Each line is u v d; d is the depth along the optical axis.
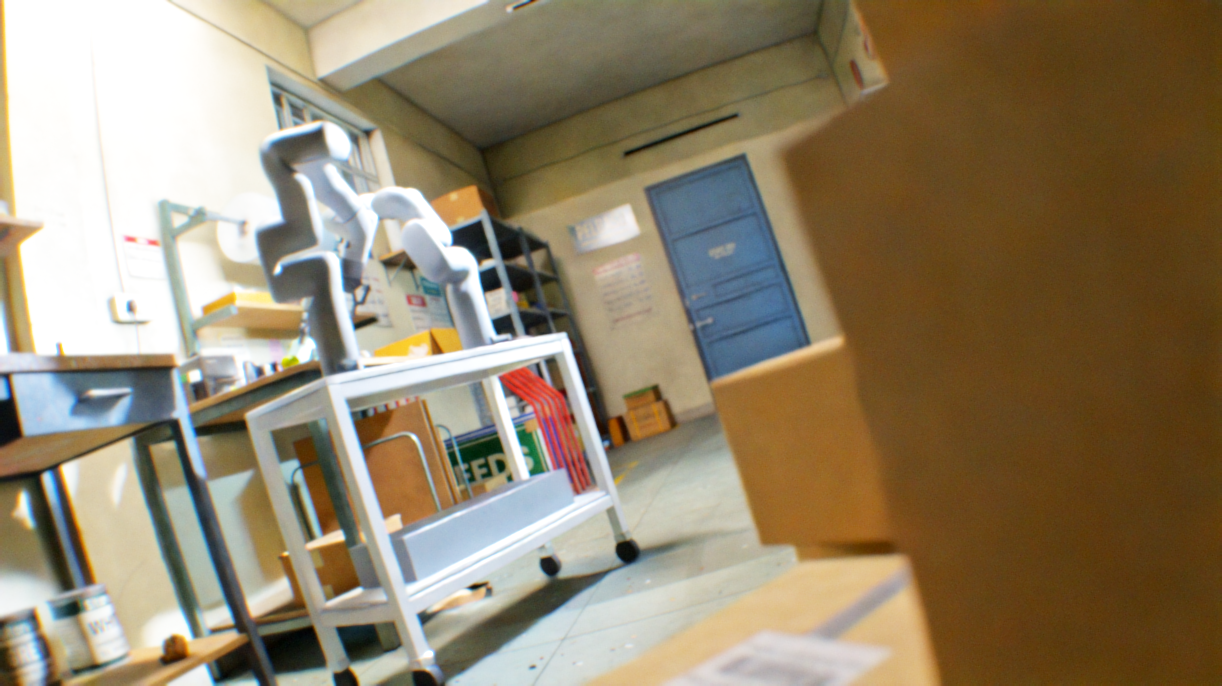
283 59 3.945
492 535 1.882
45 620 1.583
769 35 6.834
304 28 4.306
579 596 2.035
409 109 5.832
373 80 5.241
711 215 7.243
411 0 4.209
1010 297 0.236
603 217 7.373
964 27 0.428
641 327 7.322
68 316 1.930
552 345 2.230
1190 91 0.165
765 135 7.124
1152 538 0.204
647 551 2.330
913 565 0.301
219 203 3.025
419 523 1.872
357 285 2.147
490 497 2.000
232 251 2.857
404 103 5.757
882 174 0.270
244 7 3.624
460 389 5.101
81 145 2.230
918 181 0.257
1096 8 0.182
